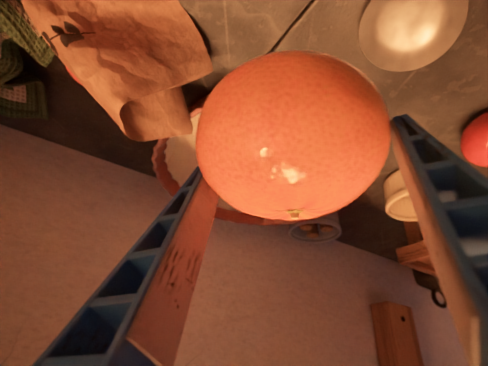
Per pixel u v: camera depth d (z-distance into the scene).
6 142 0.443
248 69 0.086
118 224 0.479
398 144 0.092
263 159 0.082
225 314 0.511
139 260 0.091
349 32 0.313
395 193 0.474
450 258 0.058
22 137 0.457
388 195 0.491
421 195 0.073
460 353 0.810
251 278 0.566
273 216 0.107
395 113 0.397
